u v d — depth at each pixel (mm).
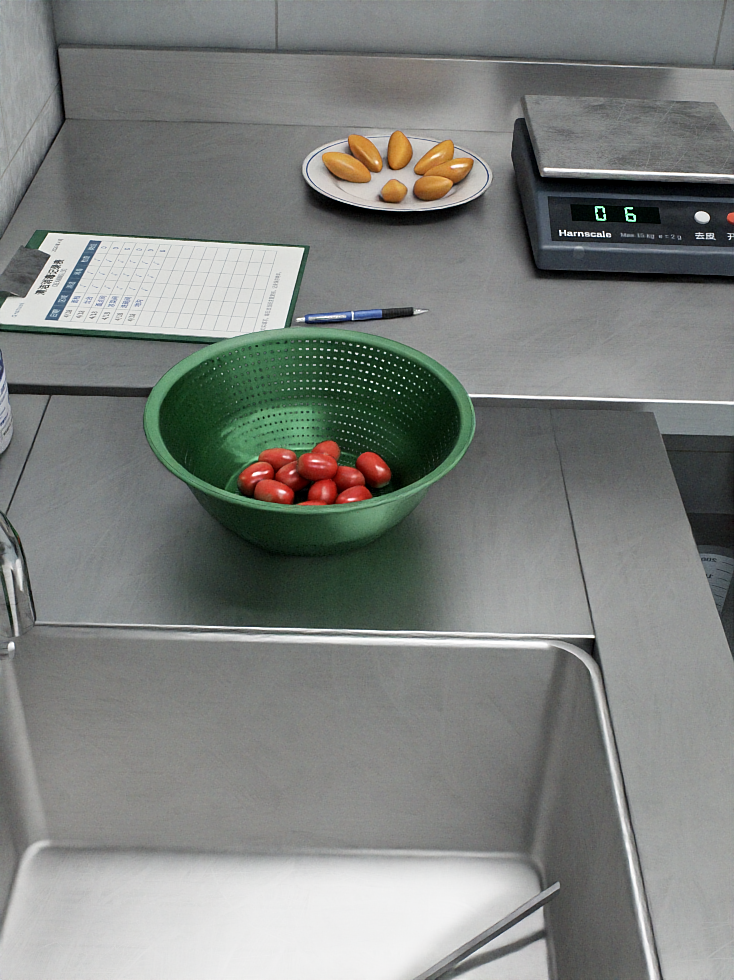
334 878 1042
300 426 1103
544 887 1039
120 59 1674
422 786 1014
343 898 1027
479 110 1715
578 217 1383
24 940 985
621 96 1702
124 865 1045
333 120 1725
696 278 1398
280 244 1425
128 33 1672
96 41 1679
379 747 985
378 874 1046
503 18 1658
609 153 1423
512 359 1244
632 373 1230
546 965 982
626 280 1388
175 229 1455
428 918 1014
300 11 1654
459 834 1052
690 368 1241
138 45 1682
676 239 1369
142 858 1051
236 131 1705
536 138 1452
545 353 1255
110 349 1235
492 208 1529
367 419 1094
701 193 1415
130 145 1655
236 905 1018
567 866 949
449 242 1450
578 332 1291
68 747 987
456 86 1695
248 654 923
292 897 1026
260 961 978
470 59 1674
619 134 1472
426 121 1725
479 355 1248
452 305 1329
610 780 820
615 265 1370
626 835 784
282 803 1028
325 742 982
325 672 934
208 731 975
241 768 1001
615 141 1453
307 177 1532
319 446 1069
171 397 1017
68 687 946
